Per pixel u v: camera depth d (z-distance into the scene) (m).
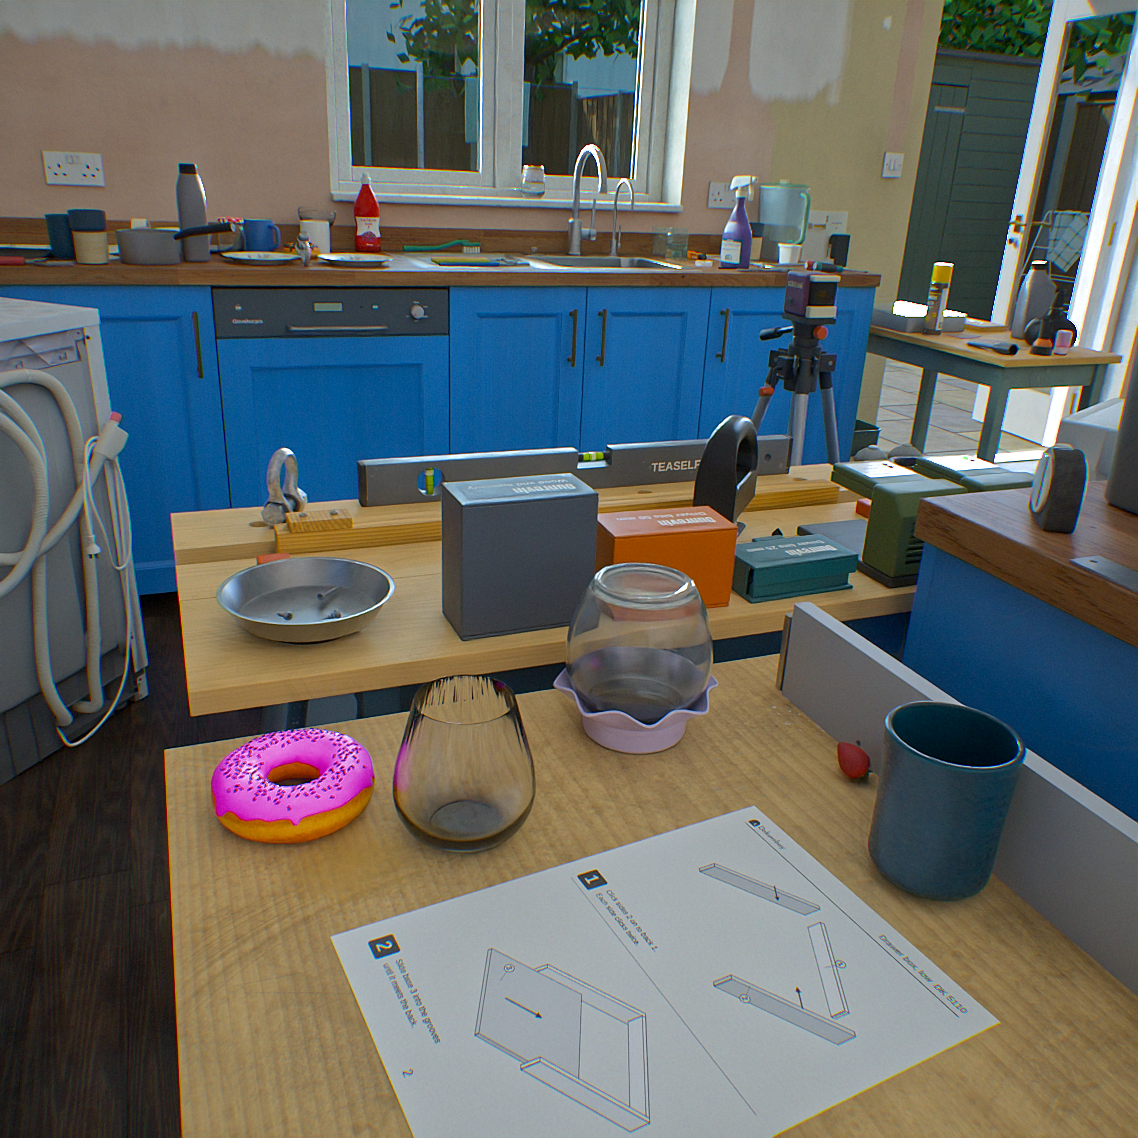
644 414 3.031
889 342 3.237
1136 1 4.271
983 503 0.912
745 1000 0.528
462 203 3.166
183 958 0.538
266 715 1.670
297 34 2.850
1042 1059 0.502
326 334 2.582
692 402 3.069
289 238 3.020
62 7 2.625
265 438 2.628
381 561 1.028
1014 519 0.872
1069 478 0.826
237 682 0.780
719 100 3.392
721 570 0.943
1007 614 0.856
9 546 1.866
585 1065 0.485
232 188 2.930
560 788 0.702
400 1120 0.454
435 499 1.215
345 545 1.059
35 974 1.529
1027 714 0.847
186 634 0.853
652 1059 0.490
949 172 7.488
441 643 0.860
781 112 3.493
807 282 1.730
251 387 2.561
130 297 2.380
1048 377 2.884
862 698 0.743
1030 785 0.600
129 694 2.260
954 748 0.630
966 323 3.300
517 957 0.549
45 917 1.643
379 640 0.860
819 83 3.507
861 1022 0.518
